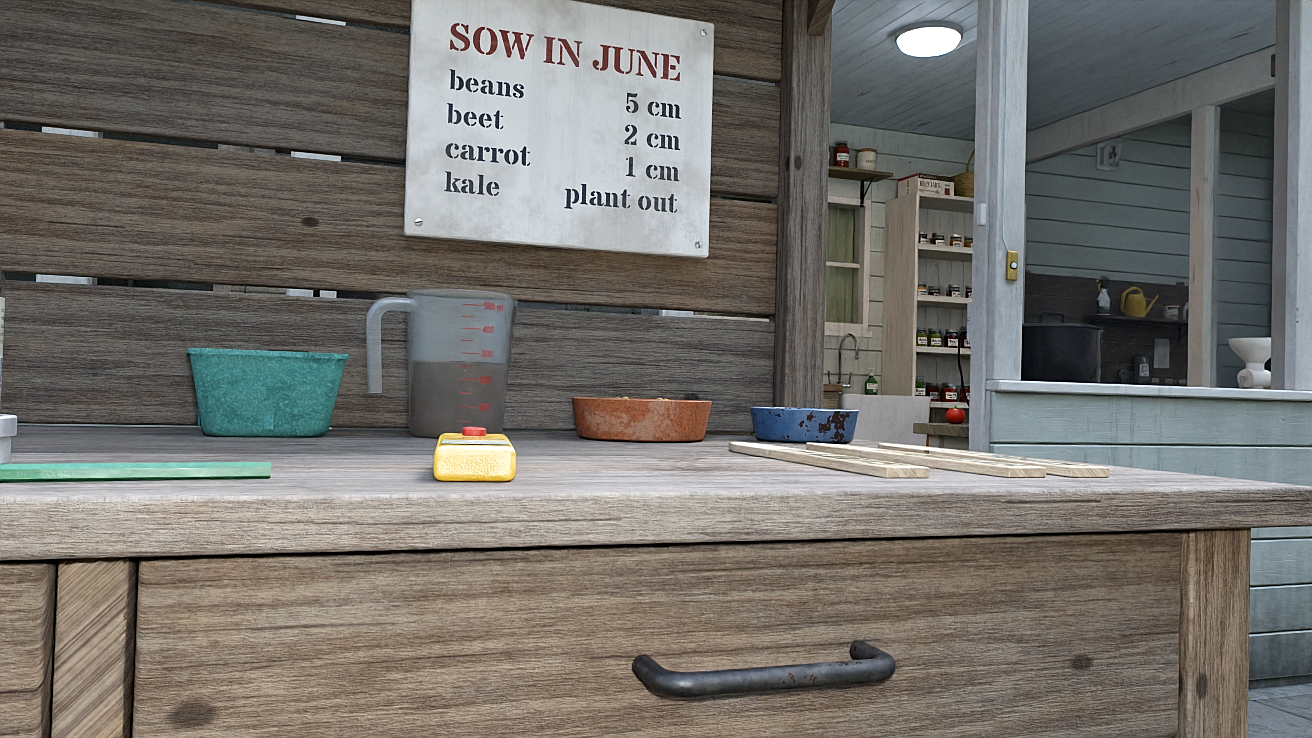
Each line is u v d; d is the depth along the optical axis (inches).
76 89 32.64
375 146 35.77
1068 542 20.41
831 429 34.62
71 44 32.60
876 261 237.23
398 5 36.09
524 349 37.49
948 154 244.31
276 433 29.34
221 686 15.10
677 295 39.56
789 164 40.32
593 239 37.78
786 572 18.27
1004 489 18.74
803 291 40.32
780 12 41.21
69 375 32.49
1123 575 20.88
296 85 34.90
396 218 35.99
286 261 34.73
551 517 15.76
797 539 17.27
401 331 36.00
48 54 32.38
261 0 34.55
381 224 35.81
